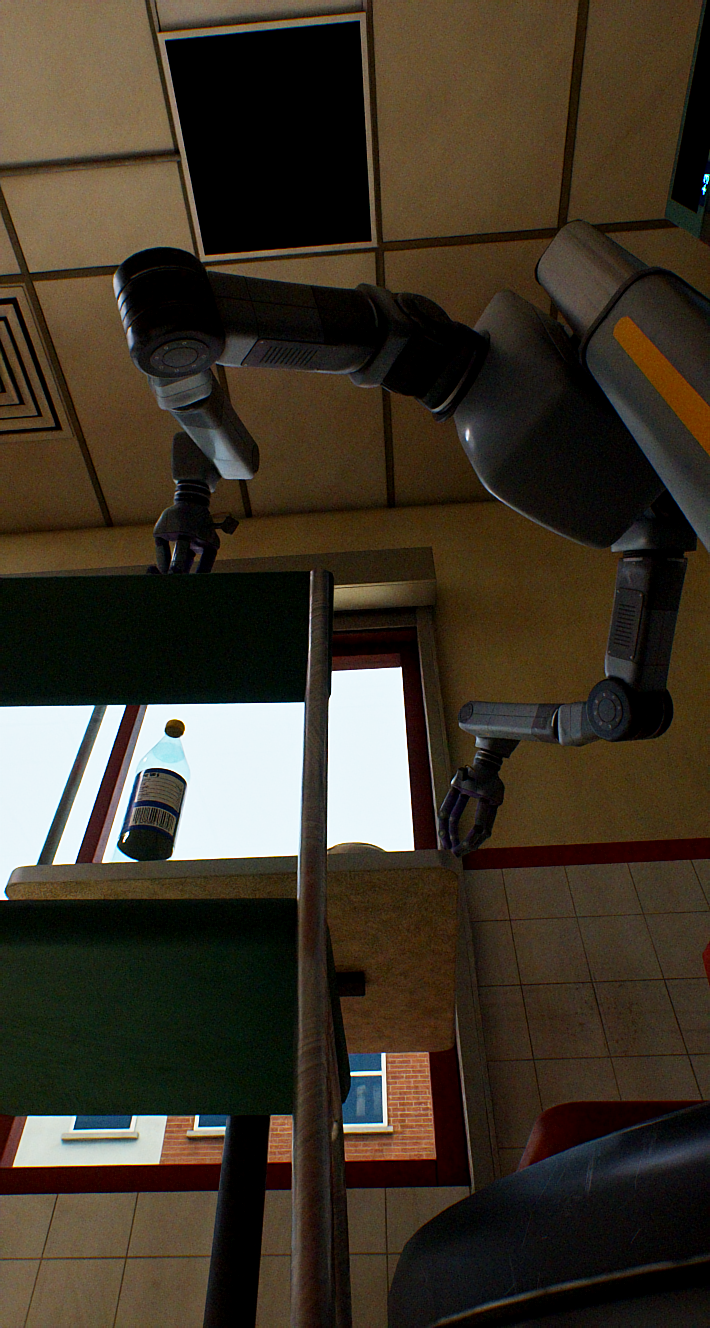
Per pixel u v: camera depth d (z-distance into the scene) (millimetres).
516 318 952
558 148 2296
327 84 2178
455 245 2476
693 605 2501
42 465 3005
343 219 2411
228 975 540
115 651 693
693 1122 188
